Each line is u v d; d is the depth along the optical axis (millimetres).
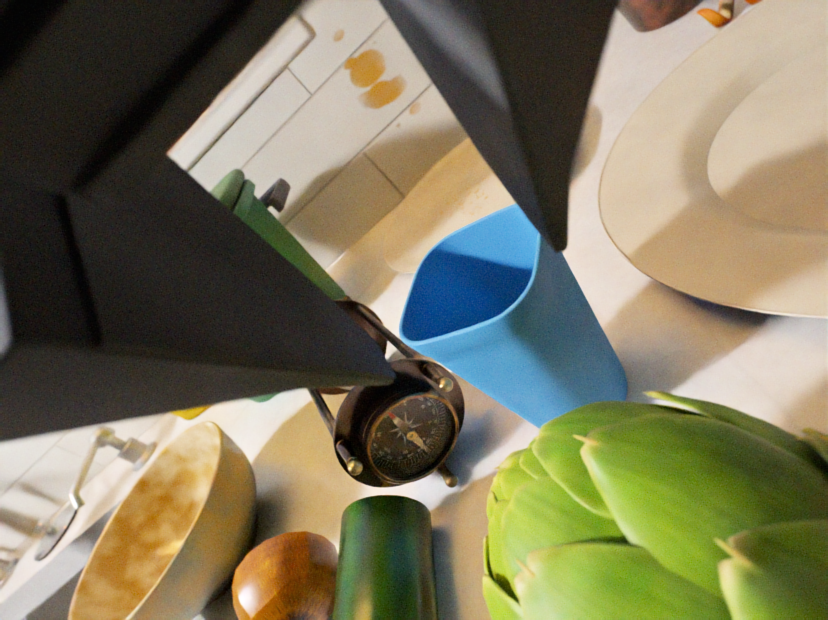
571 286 181
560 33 52
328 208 556
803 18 272
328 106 497
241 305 82
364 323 354
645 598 86
